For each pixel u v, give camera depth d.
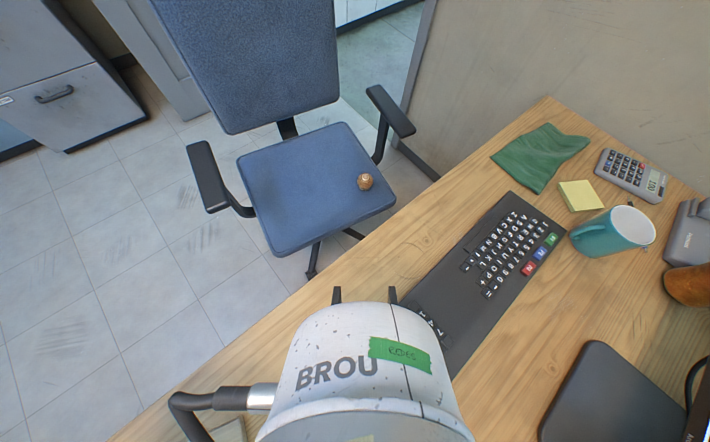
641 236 0.464
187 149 0.667
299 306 0.448
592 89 0.690
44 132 1.248
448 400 0.090
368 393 0.082
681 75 0.560
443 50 0.959
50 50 1.075
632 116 0.660
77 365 0.998
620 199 0.588
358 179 0.835
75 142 1.357
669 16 0.528
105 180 1.358
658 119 0.627
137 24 1.113
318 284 0.466
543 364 0.430
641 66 0.598
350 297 0.460
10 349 1.008
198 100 1.510
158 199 1.327
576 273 0.504
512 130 0.665
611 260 0.520
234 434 0.355
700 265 0.453
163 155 1.448
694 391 0.425
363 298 0.460
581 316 0.468
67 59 1.125
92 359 1.009
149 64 1.240
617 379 0.415
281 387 0.098
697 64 0.536
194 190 1.362
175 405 0.104
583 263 0.514
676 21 0.525
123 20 1.077
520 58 0.779
